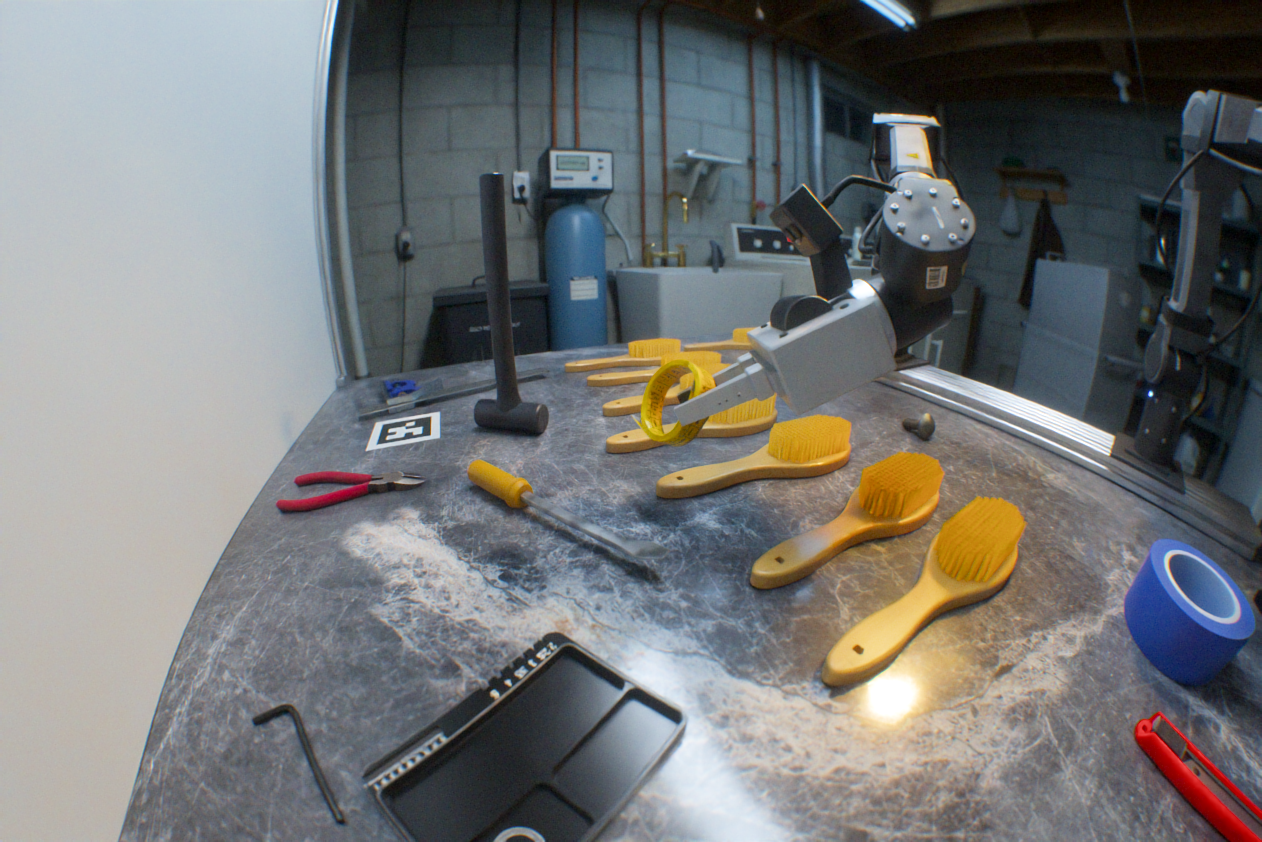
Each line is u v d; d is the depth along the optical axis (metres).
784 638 0.205
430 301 1.650
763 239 1.962
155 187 0.156
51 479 0.069
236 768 0.094
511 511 0.330
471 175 1.537
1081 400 1.096
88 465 0.102
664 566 0.269
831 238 0.239
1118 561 0.181
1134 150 0.983
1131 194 1.140
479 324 1.370
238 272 0.319
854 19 1.538
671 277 1.393
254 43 0.240
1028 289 2.106
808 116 1.997
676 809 0.122
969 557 0.200
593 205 1.781
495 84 1.426
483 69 1.381
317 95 0.488
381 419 0.520
